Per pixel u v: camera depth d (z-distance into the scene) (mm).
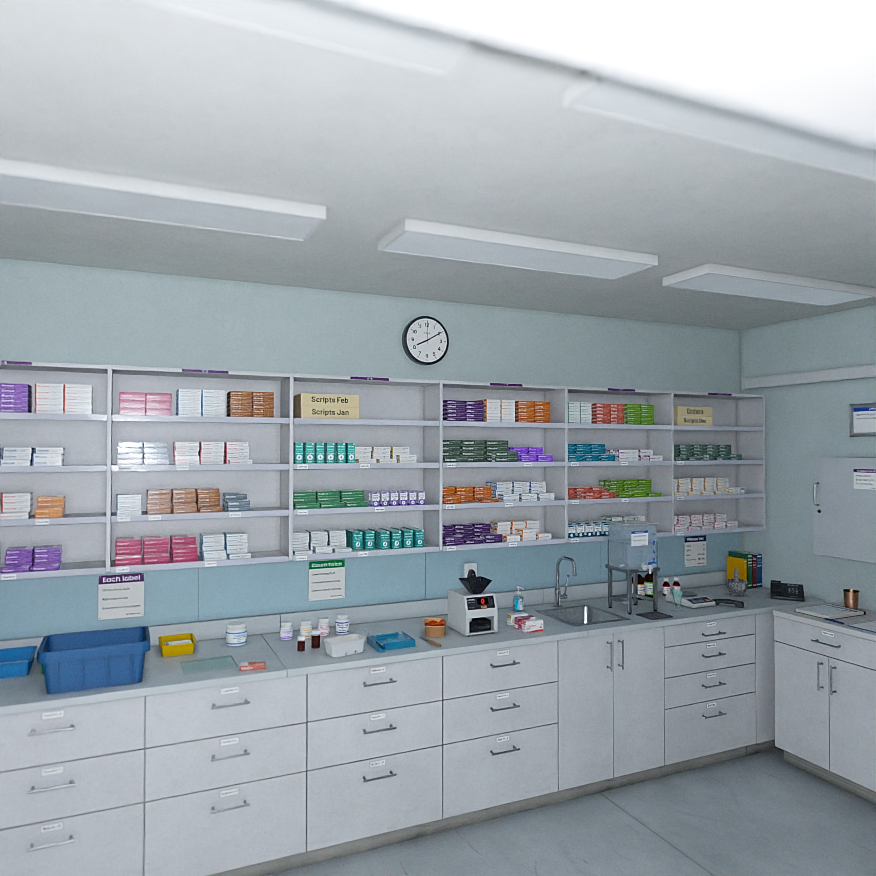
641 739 3725
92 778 2642
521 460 3928
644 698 3737
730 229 2675
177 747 2768
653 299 3932
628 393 4360
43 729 2578
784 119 1694
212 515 3218
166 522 3340
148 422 3314
